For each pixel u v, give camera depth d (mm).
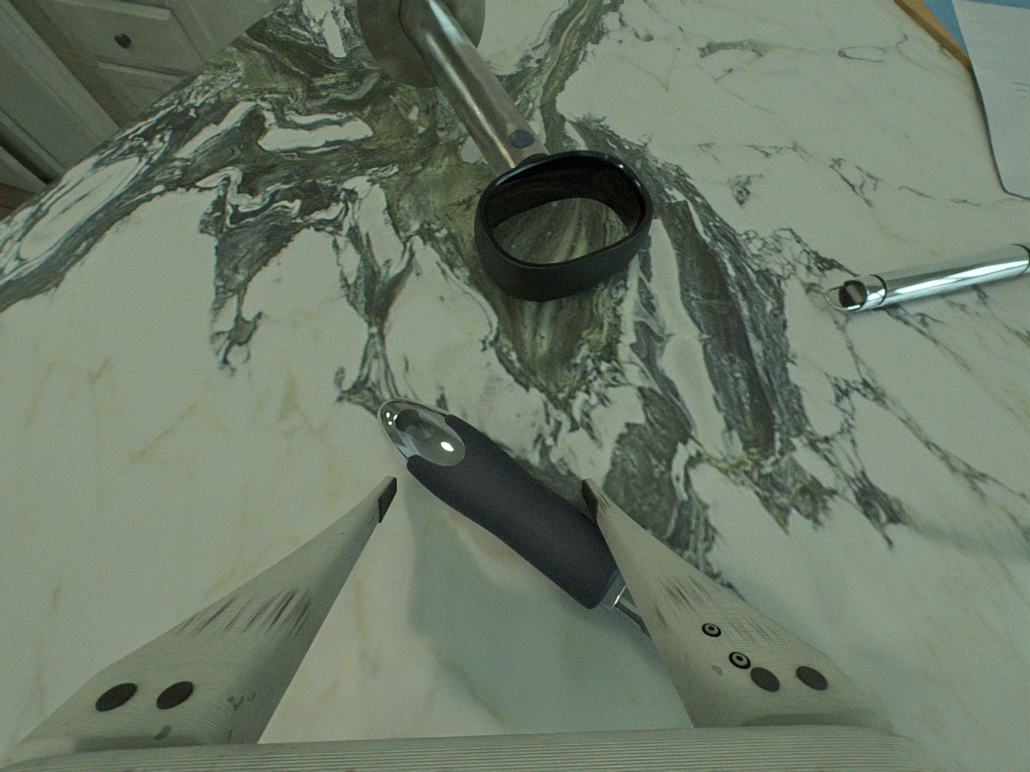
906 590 159
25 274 228
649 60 336
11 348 206
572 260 196
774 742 53
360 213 253
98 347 207
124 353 206
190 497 174
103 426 188
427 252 238
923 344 211
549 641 151
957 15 364
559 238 244
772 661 75
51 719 60
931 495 176
